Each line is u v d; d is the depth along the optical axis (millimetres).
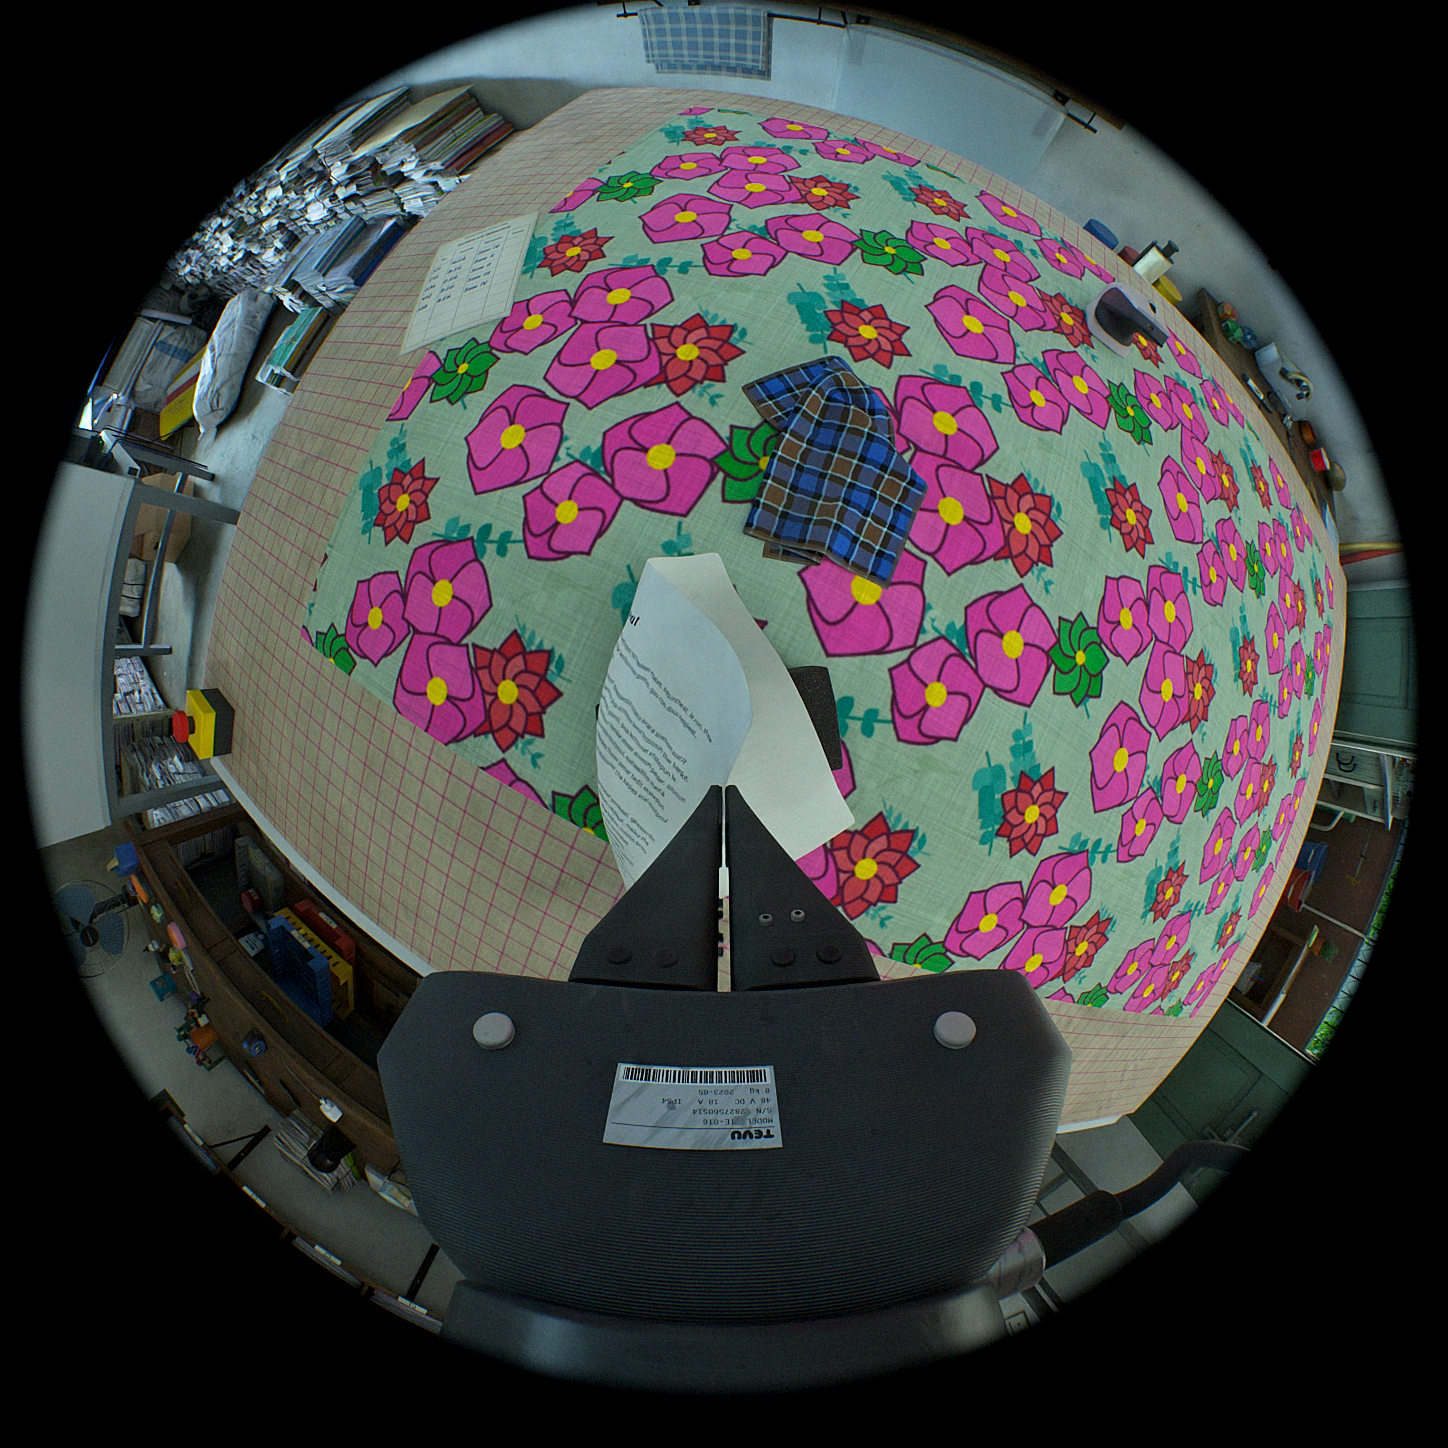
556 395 293
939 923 316
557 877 324
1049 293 262
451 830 325
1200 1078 411
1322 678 270
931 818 309
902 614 299
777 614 302
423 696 315
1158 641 290
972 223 257
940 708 303
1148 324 190
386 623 312
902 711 304
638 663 215
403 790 324
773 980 61
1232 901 305
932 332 277
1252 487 261
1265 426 245
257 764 333
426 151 389
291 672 321
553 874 324
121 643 1031
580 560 303
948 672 301
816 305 280
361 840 331
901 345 280
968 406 283
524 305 286
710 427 293
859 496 286
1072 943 315
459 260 280
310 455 303
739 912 82
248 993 512
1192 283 287
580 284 283
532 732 314
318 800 330
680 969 64
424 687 315
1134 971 316
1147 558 284
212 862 984
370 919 339
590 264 281
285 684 323
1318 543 251
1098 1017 323
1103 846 306
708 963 68
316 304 829
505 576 306
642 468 297
